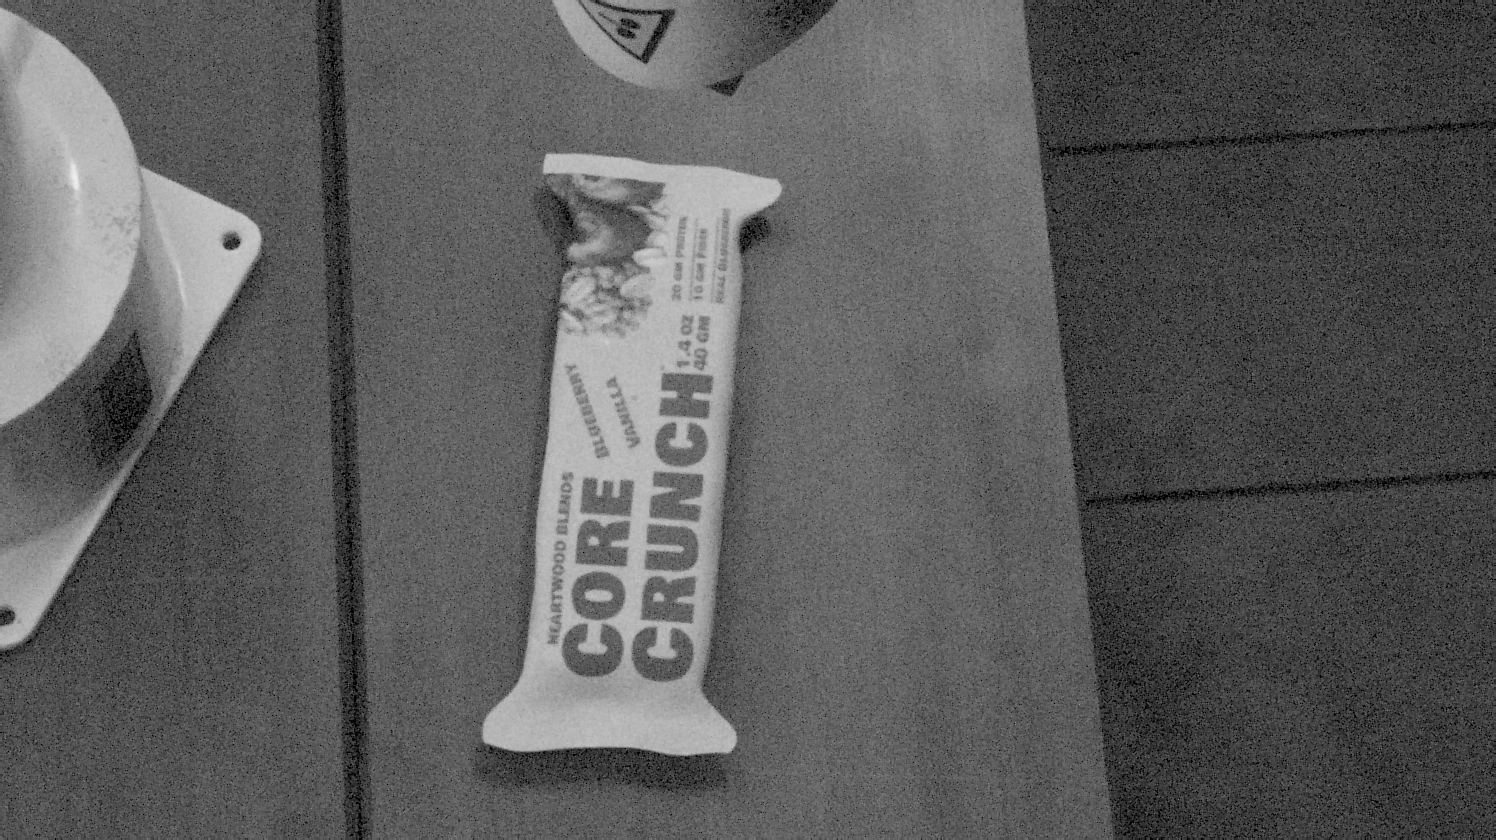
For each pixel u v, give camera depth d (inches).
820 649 40.03
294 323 41.31
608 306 40.70
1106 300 73.26
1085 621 40.16
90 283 38.20
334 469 40.74
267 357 41.17
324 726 39.71
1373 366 72.81
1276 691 70.52
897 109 42.25
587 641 39.42
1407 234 73.78
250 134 42.10
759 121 42.19
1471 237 73.77
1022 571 40.35
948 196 41.88
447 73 42.38
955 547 40.44
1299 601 71.14
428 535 40.46
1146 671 70.65
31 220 37.65
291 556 40.37
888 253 41.63
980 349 41.24
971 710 39.81
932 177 41.96
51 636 40.05
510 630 40.09
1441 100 74.80
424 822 39.36
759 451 40.81
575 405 40.31
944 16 42.65
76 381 38.07
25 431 38.06
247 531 40.47
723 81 25.09
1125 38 75.24
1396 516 71.75
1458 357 72.88
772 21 23.45
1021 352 41.23
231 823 39.34
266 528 40.48
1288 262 73.56
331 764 39.57
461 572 40.32
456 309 41.38
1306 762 70.05
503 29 42.57
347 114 42.19
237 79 42.34
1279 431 72.33
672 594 39.56
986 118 42.21
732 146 42.08
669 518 39.85
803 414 40.96
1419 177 74.21
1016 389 41.08
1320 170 74.25
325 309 41.37
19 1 42.67
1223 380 72.69
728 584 40.28
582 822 39.36
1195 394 72.59
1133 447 72.20
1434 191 74.11
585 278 40.82
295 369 41.12
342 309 41.50
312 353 41.19
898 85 42.35
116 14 42.62
